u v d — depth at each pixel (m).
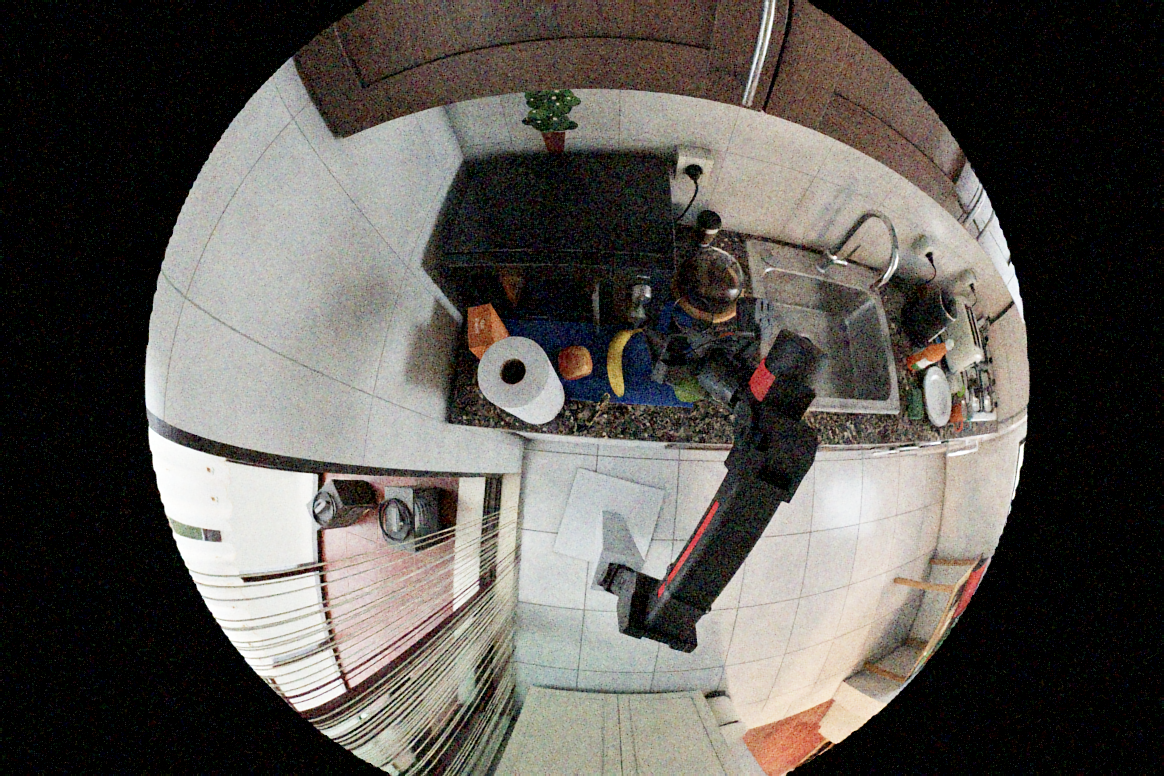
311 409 0.355
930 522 1.352
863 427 0.729
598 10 0.164
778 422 0.262
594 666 1.341
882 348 0.797
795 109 0.230
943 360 0.760
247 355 0.235
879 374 0.810
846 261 0.789
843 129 0.225
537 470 1.632
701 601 0.276
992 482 0.761
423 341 0.666
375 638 1.367
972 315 0.609
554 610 1.441
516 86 0.260
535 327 0.834
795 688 1.157
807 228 0.802
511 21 0.175
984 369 0.724
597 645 1.378
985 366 0.727
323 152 0.273
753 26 0.139
